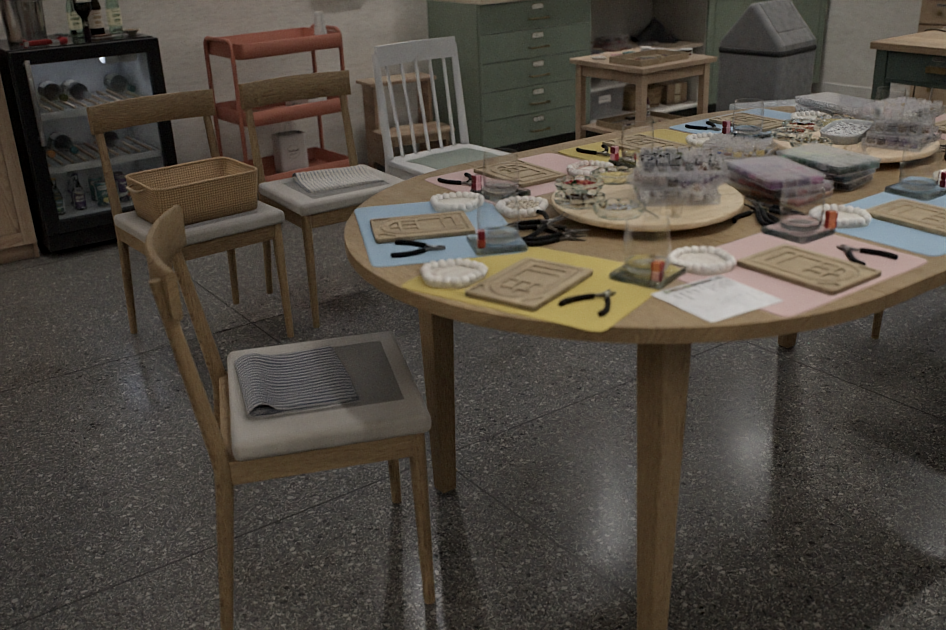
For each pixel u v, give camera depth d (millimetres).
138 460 2662
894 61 4156
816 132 2529
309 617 2046
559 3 5476
